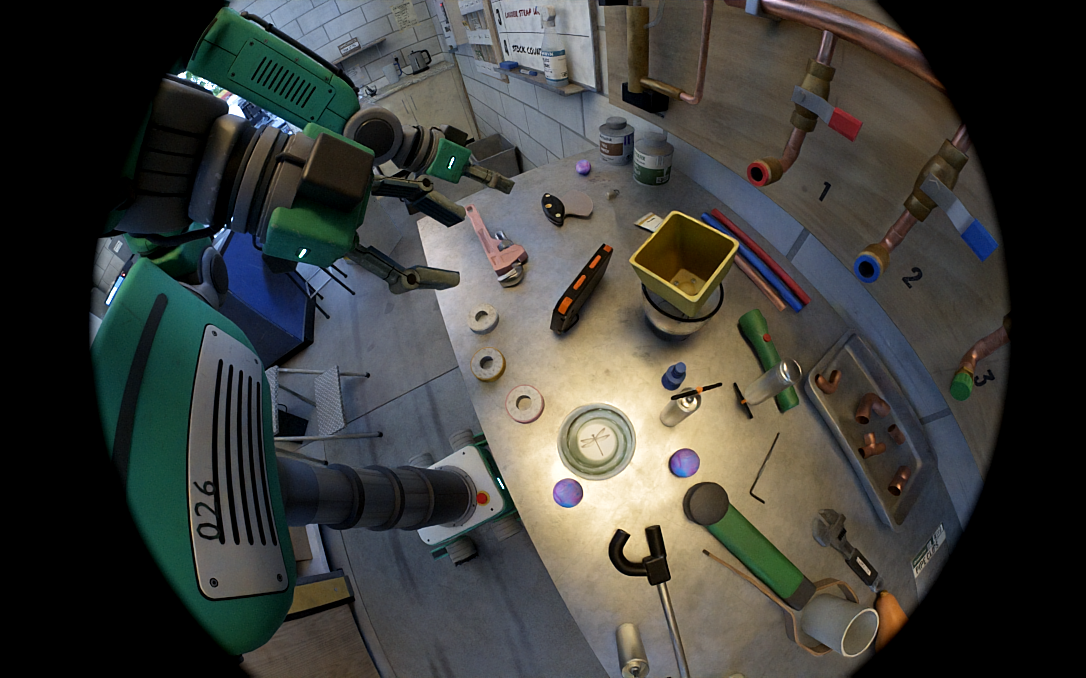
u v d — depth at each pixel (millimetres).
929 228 127
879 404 271
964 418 115
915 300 165
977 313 95
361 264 168
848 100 145
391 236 1972
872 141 146
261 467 204
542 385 404
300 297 1719
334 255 144
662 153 513
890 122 118
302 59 149
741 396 341
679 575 256
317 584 757
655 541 269
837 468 269
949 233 107
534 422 380
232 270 1083
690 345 400
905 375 266
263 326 1307
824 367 337
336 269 1862
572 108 873
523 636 798
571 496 297
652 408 366
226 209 87
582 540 298
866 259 156
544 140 1252
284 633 460
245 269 1198
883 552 183
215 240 1145
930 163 89
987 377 88
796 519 254
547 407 388
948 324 131
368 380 1487
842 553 205
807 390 323
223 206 85
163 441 103
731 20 193
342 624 720
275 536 171
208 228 92
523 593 900
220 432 170
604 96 690
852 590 164
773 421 325
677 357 394
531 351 432
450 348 1512
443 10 1093
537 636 794
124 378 81
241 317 1170
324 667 477
